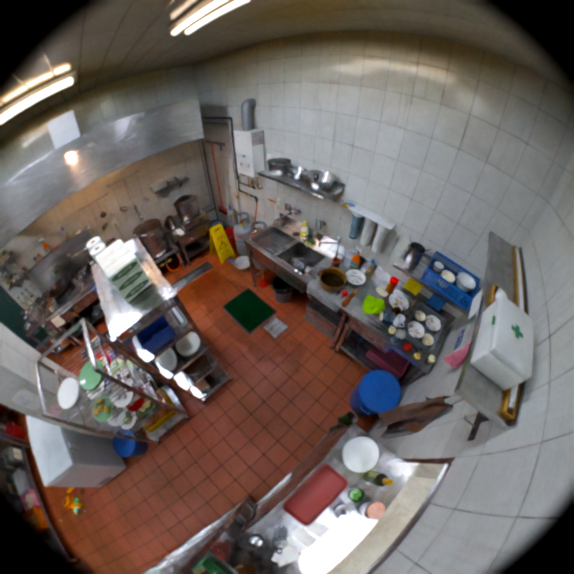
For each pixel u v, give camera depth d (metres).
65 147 1.079
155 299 1.096
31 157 1.143
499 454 0.350
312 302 2.646
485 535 0.164
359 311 1.910
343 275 2.087
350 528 0.730
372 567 0.323
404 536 0.380
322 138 1.681
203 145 2.943
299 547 0.667
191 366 1.780
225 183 3.121
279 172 1.988
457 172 1.096
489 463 0.361
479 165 0.954
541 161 0.606
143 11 0.314
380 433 1.552
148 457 1.647
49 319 1.803
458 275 1.387
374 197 1.708
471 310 1.099
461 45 0.507
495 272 0.816
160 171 2.730
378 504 0.755
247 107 1.836
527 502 0.143
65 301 2.001
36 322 1.677
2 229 0.873
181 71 1.909
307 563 0.592
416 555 0.266
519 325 0.479
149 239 2.729
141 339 1.258
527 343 0.435
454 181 1.148
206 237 3.681
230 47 1.363
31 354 0.838
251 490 1.561
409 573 0.213
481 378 0.502
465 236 1.300
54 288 2.005
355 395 1.924
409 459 0.825
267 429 1.973
